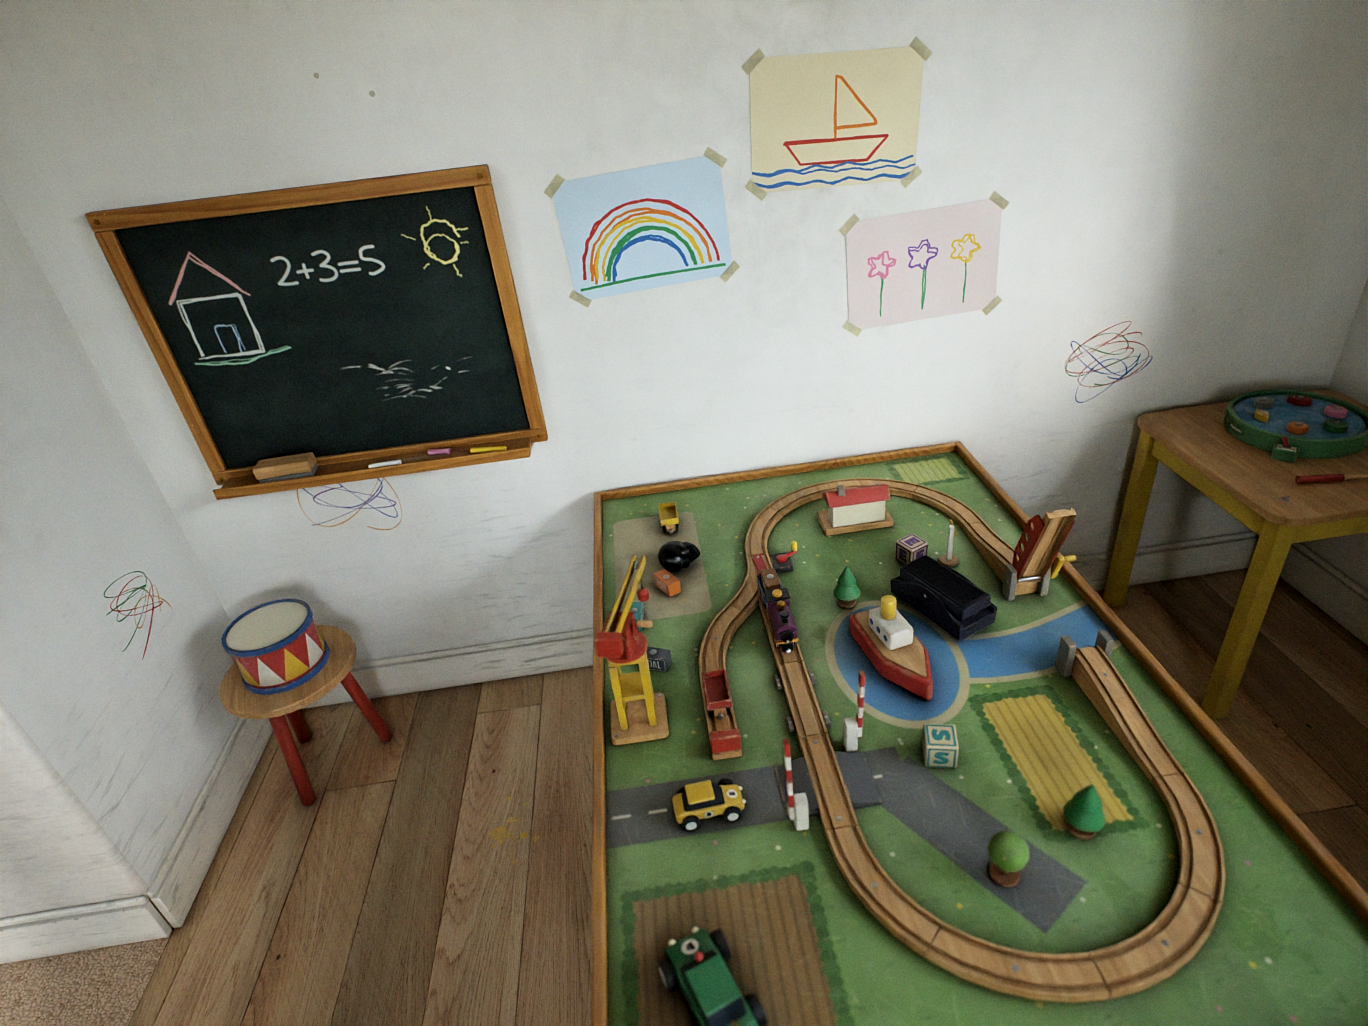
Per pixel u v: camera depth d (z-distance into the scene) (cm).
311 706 188.0
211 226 131.8
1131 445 176.9
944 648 118.3
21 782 120.4
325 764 172.8
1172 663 173.9
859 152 138.1
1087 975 76.4
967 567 134.4
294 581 171.1
